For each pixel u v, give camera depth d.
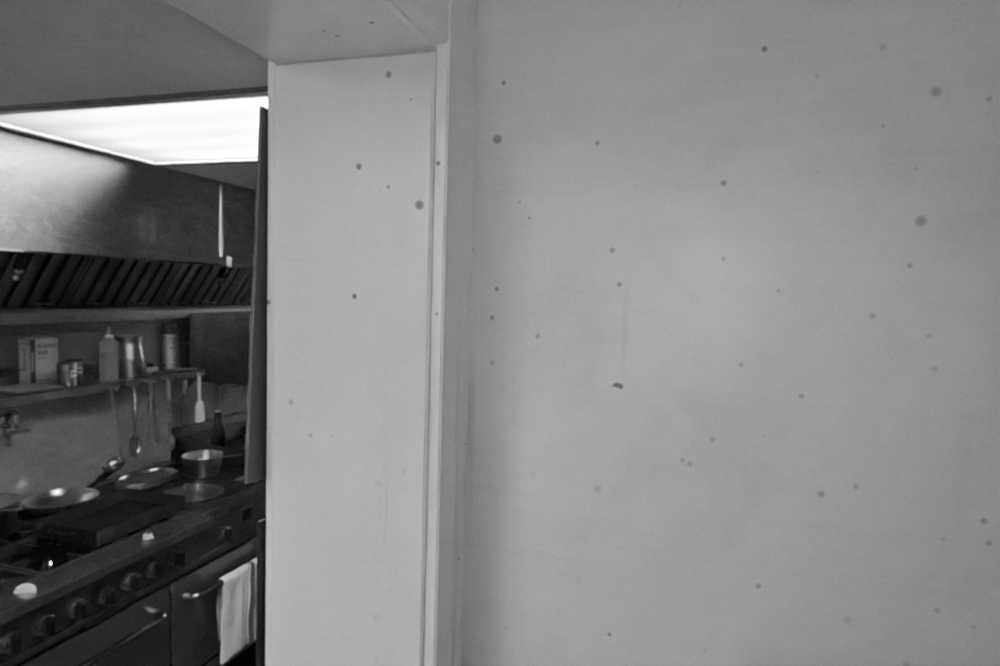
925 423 0.480
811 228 0.495
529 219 0.559
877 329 0.486
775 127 0.499
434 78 0.484
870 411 0.491
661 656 0.547
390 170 0.496
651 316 0.534
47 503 2.635
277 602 0.548
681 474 0.534
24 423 2.613
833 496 0.501
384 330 0.505
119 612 2.234
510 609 0.584
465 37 0.514
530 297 0.563
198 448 3.378
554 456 0.564
